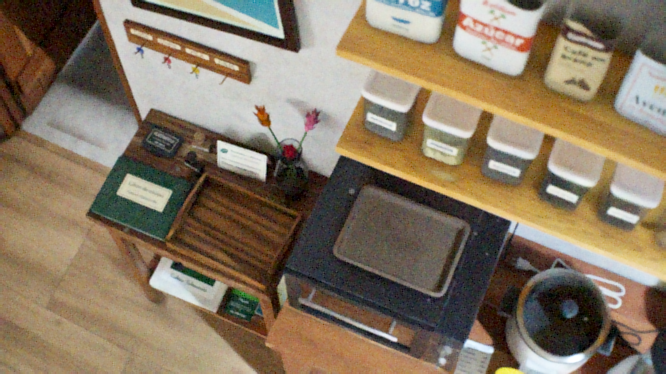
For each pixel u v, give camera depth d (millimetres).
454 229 1880
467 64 1391
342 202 1915
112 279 3056
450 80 1375
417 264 1841
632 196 1486
